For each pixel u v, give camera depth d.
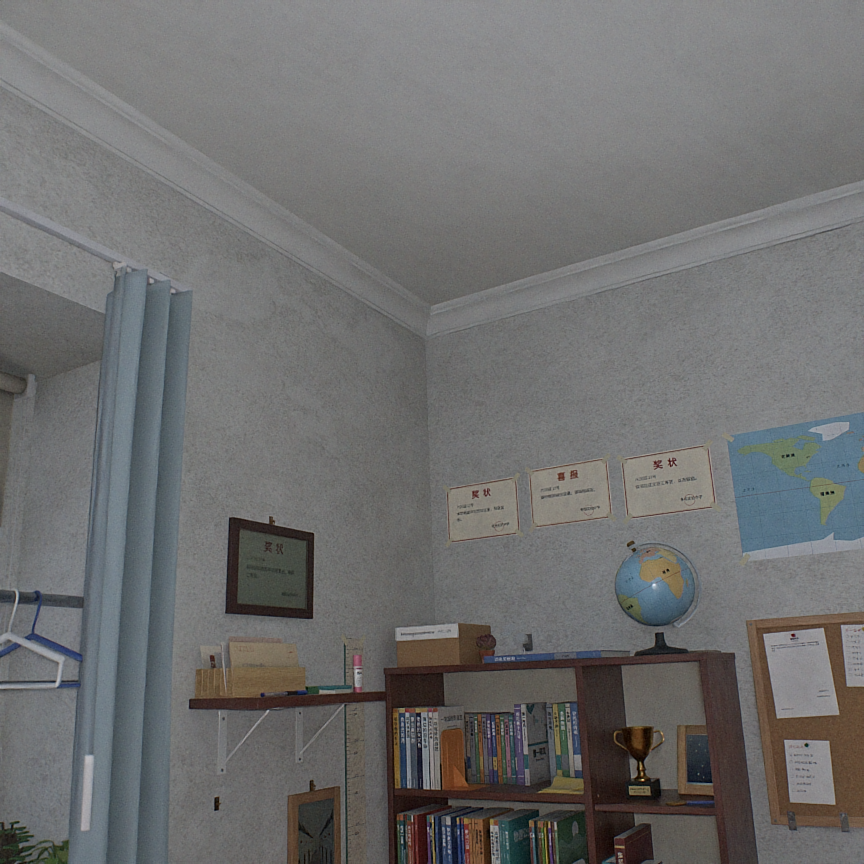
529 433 2.630
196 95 1.788
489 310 2.790
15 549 1.983
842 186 2.207
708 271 2.434
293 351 2.277
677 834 2.112
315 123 1.897
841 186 2.209
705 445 2.325
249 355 2.118
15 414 2.047
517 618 2.510
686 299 2.451
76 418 1.986
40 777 1.771
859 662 1.993
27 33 1.589
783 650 2.090
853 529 2.077
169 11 1.556
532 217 2.324
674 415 2.393
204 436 1.933
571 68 1.749
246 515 2.006
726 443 2.296
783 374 2.255
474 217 2.315
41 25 1.571
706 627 2.215
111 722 1.405
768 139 2.005
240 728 1.865
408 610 2.536
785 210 2.289
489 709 2.466
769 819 2.029
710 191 2.222
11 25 1.567
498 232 2.398
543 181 2.155
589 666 2.089
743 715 2.116
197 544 1.855
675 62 1.738
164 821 1.445
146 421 1.622
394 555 2.524
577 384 2.579
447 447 2.781
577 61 1.729
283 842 1.912
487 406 2.734
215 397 1.987
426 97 1.824
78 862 1.365
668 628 2.267
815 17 1.620
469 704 2.503
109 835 1.424
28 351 1.922
